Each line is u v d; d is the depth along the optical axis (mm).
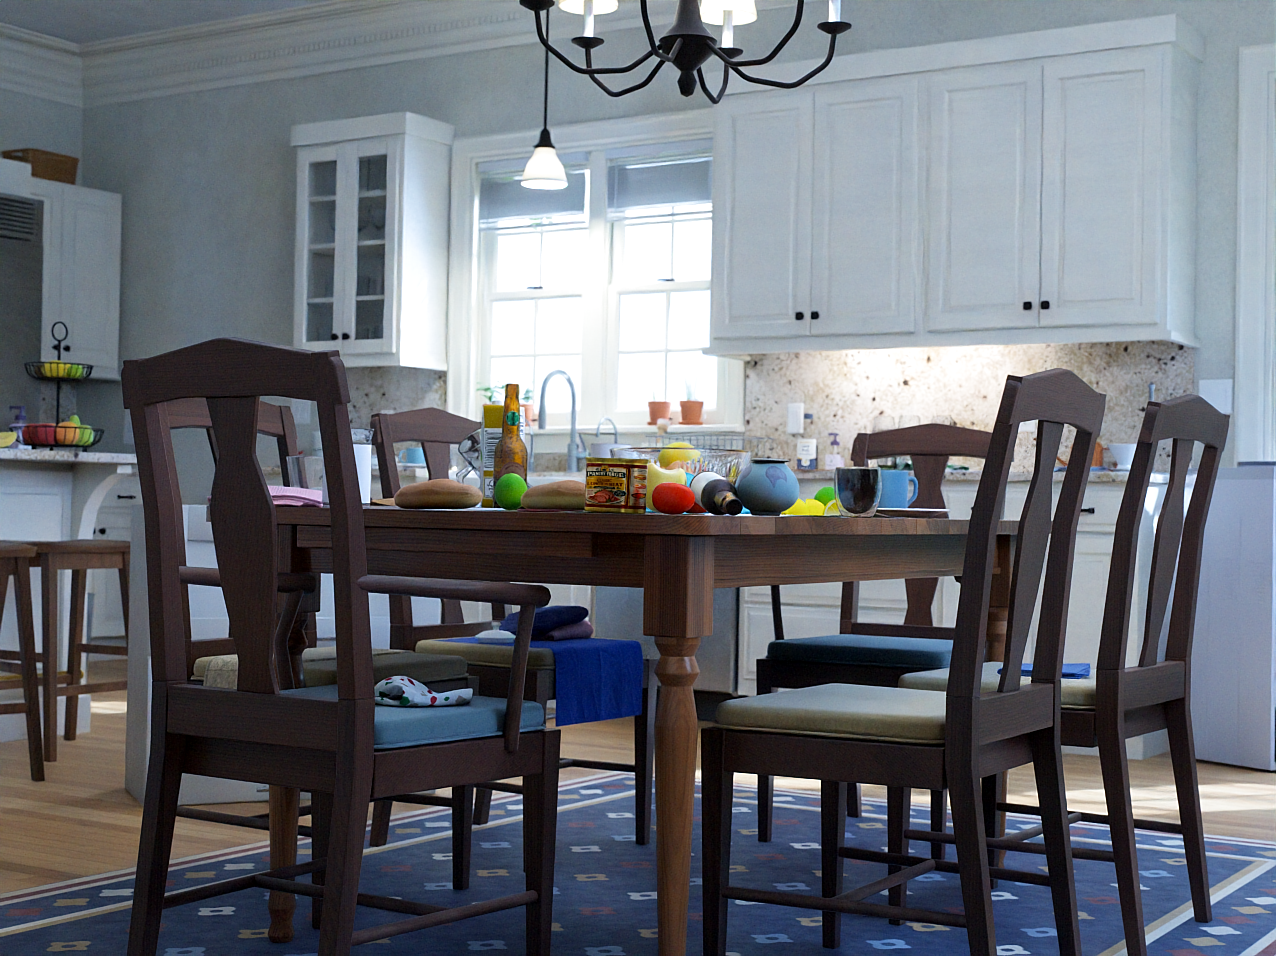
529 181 7413
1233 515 5826
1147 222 6178
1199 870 3541
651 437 7135
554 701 7184
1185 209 6324
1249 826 4695
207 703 2686
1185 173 6322
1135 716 3461
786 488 2987
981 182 6498
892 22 7073
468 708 2753
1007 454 2707
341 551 2524
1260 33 6335
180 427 3669
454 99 8199
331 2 8233
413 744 2629
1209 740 5884
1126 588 3257
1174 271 6219
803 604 6536
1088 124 6297
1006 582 3900
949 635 4508
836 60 6814
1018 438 6737
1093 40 6296
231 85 8911
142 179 9242
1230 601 5827
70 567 5588
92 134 9446
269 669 2629
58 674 5969
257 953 3155
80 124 9476
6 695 5886
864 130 6746
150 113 9224
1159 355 6469
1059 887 3021
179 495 3608
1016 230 6427
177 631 2749
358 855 2536
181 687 2717
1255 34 6344
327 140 8136
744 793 5050
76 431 5860
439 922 2671
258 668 2640
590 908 3560
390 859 4014
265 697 2623
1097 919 3547
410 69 8338
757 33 7387
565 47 7885
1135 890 3239
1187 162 6341
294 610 3041
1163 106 6181
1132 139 6215
